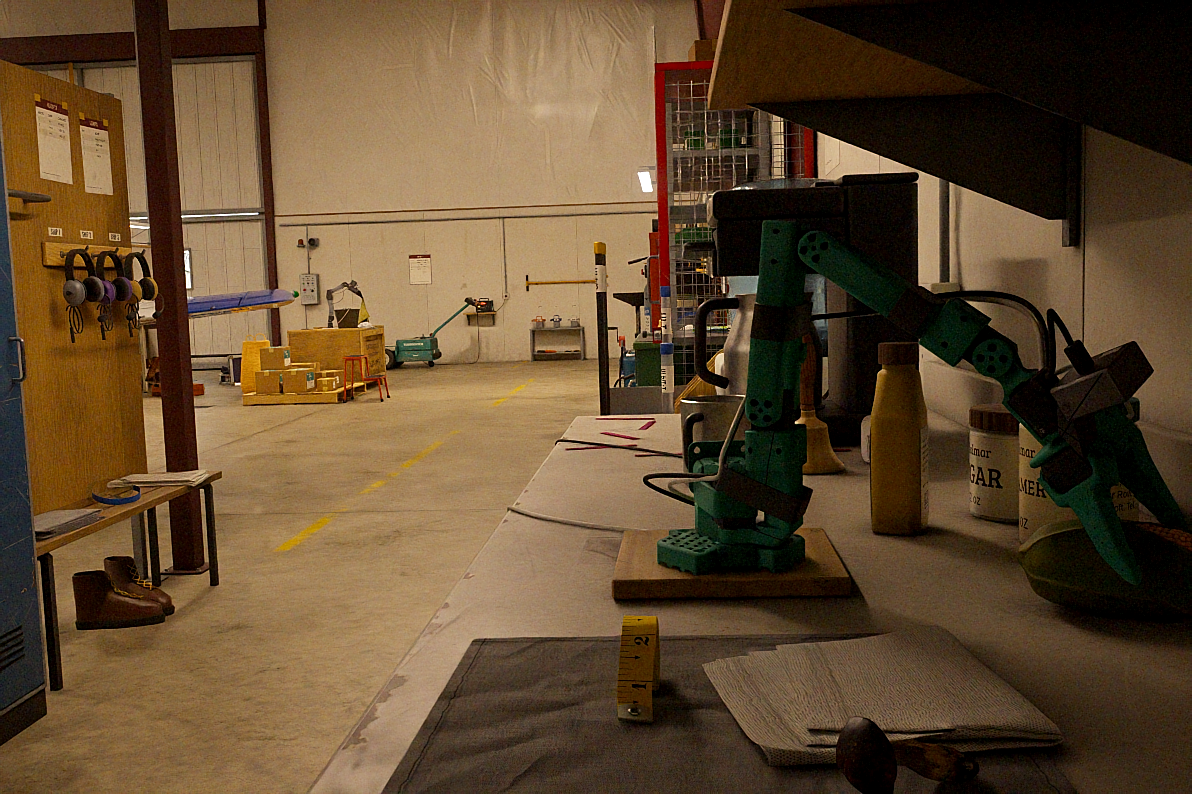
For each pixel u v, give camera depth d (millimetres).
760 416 795
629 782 516
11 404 3087
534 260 18347
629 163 18164
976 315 758
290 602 4336
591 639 727
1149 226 1080
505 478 7031
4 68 3798
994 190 1270
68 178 4184
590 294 18344
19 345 3135
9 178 3810
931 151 1270
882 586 835
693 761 536
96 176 4390
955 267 1816
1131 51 828
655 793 504
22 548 3121
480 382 14481
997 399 1519
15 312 3121
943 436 1605
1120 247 1150
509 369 16682
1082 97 833
